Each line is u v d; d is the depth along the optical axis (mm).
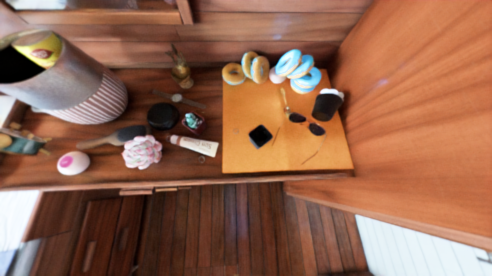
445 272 692
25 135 413
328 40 500
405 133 325
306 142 494
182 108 526
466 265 626
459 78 244
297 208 1230
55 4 363
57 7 369
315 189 721
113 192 860
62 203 609
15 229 536
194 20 413
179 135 493
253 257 1110
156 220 1169
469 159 236
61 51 314
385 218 377
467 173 239
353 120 471
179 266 1079
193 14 406
